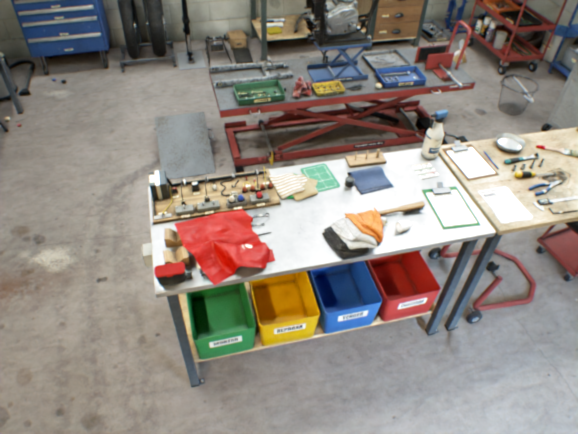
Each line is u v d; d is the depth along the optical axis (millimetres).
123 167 3540
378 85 3324
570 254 2885
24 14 4008
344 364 2450
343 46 3215
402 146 3795
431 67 3546
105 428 2192
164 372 2398
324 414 2264
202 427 2208
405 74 3505
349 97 3292
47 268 2851
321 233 1927
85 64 4659
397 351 2509
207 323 2396
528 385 2382
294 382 2376
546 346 2542
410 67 3502
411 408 2291
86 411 2246
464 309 2704
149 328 2576
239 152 3695
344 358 2475
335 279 2609
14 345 2482
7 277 2796
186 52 4857
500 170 2240
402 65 3553
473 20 5627
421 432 2210
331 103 3292
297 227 1948
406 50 3793
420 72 3447
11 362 2412
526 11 4625
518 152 2344
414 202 2011
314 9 3194
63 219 3145
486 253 2130
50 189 3352
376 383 2380
